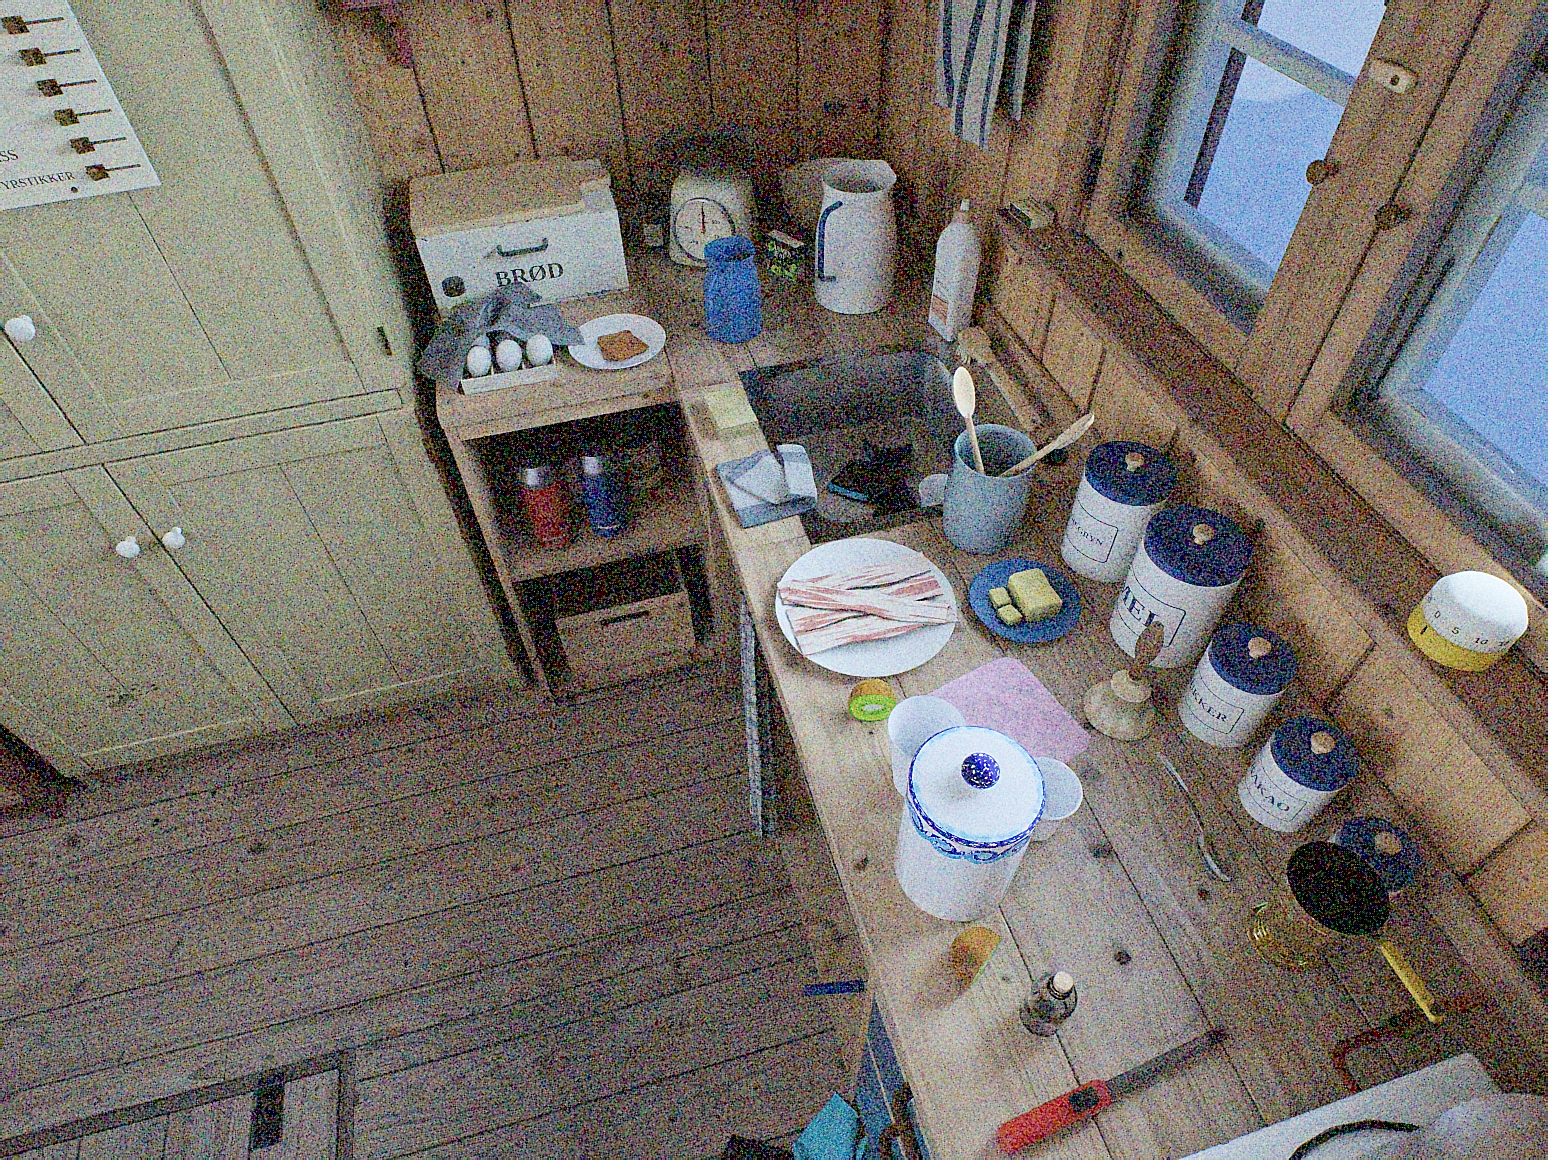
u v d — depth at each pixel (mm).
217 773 2016
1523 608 700
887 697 1001
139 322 1284
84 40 1017
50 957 1742
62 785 1971
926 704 939
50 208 1148
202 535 1574
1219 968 843
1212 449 939
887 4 1695
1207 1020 813
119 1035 1643
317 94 1259
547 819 1923
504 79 1607
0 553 1490
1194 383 1002
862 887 906
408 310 1629
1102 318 1095
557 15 1555
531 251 1550
